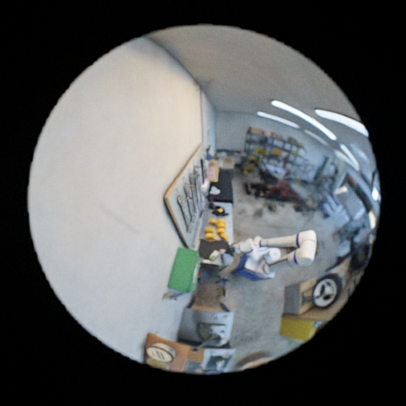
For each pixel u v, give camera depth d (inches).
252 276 51.20
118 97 3.46
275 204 109.51
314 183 149.84
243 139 136.50
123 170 7.41
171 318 14.88
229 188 79.43
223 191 76.89
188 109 19.97
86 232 3.67
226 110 105.66
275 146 122.52
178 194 19.10
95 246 4.27
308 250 13.69
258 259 41.92
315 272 38.94
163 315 11.66
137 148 8.61
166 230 17.64
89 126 2.54
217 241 48.57
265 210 103.78
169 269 18.43
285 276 49.75
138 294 7.65
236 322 30.78
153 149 11.48
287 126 98.52
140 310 6.50
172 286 16.52
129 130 6.69
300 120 39.25
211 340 9.10
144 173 10.67
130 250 8.45
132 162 8.40
